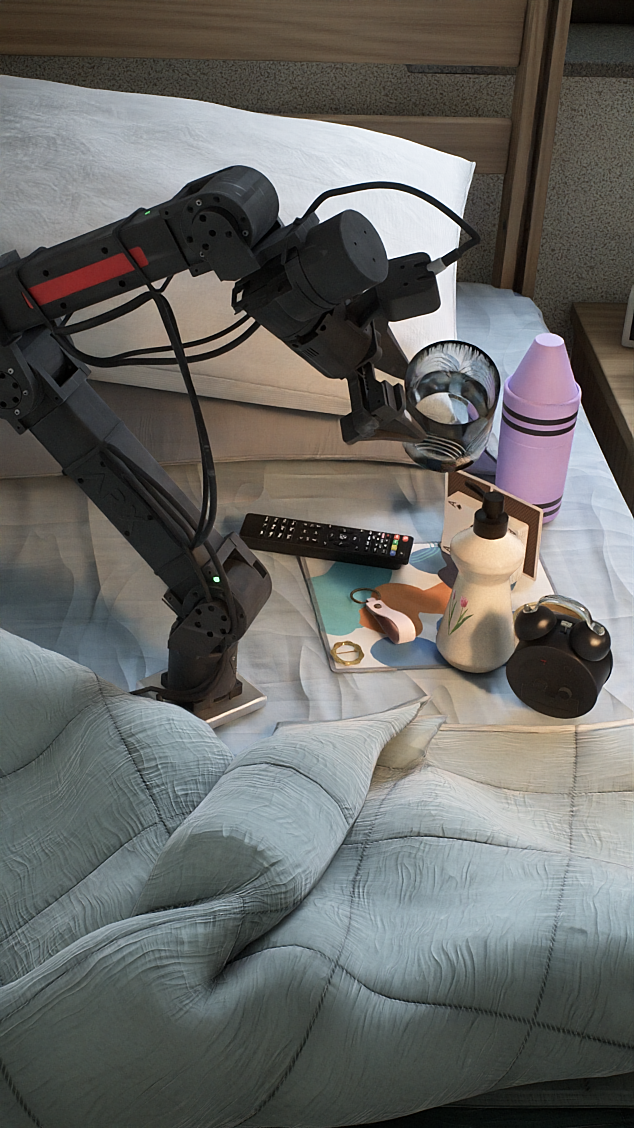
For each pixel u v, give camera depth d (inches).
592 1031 59.44
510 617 78.39
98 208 86.34
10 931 62.59
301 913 59.52
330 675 78.44
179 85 105.05
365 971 58.57
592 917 61.37
